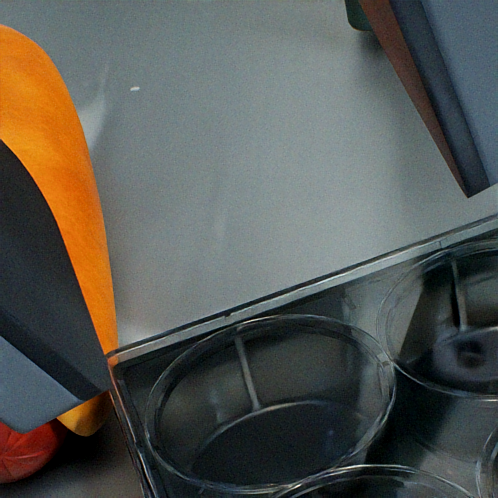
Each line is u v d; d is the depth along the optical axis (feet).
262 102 1.055
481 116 0.274
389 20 0.260
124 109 1.087
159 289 0.896
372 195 0.933
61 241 0.340
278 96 1.058
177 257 0.920
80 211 0.838
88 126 1.077
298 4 1.170
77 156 0.904
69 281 0.328
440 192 0.921
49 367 0.292
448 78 0.260
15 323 0.274
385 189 0.935
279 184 0.964
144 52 1.155
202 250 0.920
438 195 0.919
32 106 0.916
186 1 1.214
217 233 0.932
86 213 0.844
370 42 1.096
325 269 0.879
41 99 0.932
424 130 0.983
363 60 1.076
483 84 0.266
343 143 0.990
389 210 0.916
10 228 0.301
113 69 1.142
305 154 0.988
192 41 1.154
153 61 1.140
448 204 0.909
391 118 1.003
